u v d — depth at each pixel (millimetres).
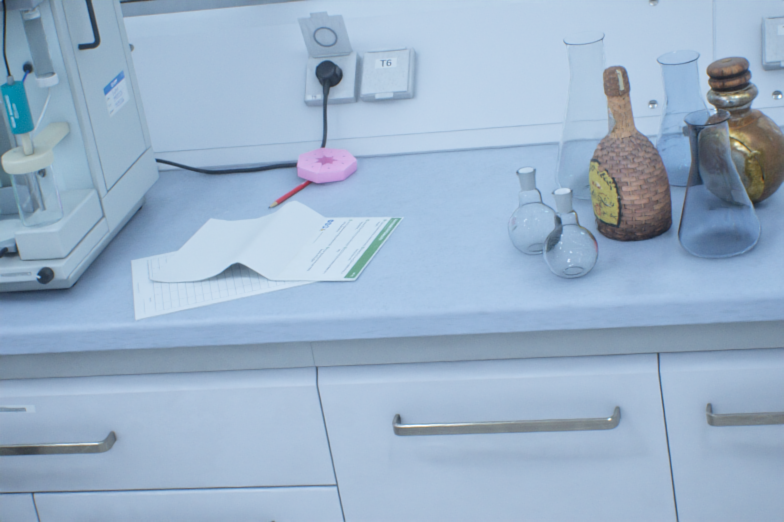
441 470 2611
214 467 2691
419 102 3023
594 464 2555
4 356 2702
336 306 2525
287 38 3134
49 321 2630
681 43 2940
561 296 2443
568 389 2517
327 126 3011
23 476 2771
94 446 2680
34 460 2755
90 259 2779
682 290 2403
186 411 2663
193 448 2685
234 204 2922
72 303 2674
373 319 2497
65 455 2739
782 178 2570
